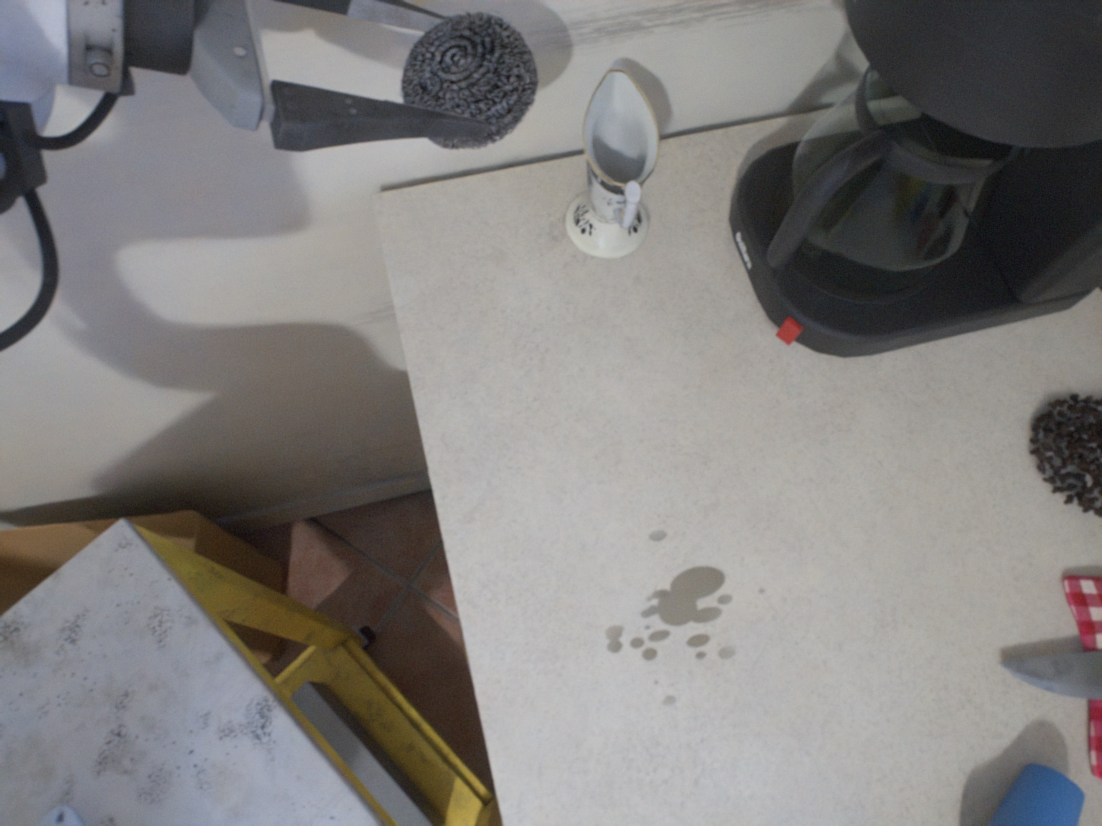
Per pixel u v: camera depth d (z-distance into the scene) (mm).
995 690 516
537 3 536
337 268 763
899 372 601
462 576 531
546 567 535
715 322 611
